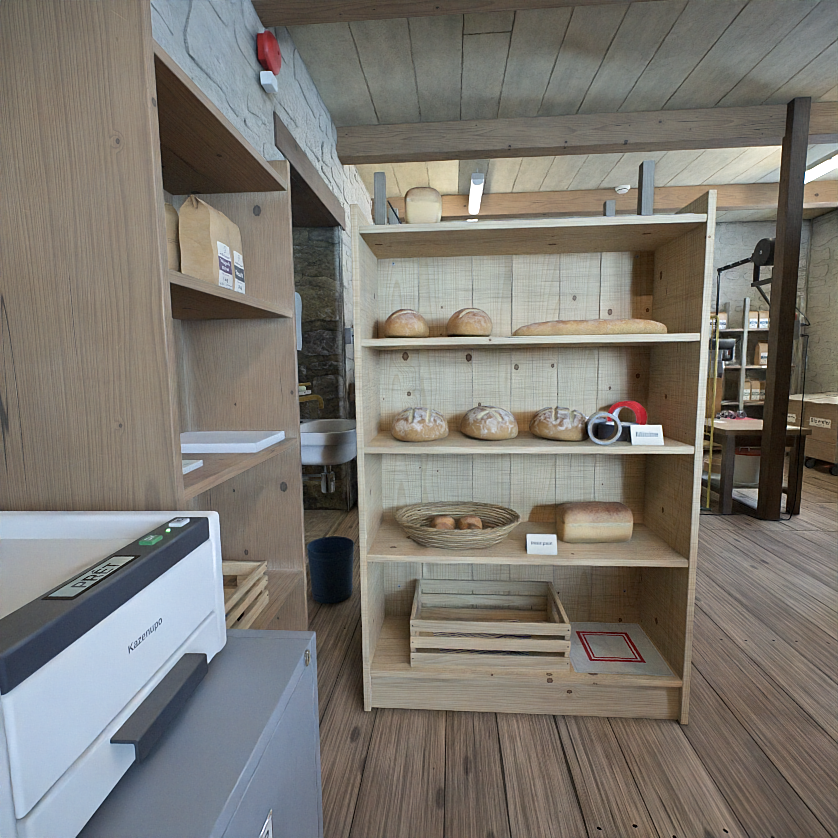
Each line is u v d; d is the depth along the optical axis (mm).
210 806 433
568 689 1506
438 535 1490
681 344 1454
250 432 1333
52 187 737
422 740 1424
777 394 3251
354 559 2761
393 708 1559
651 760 1343
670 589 1536
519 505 1778
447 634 1704
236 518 1434
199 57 1518
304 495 3690
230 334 1372
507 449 1418
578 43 2507
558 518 1596
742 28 2407
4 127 732
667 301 1548
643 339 1354
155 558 507
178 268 1145
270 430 1395
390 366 1756
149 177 724
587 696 1504
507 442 1491
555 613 1688
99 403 771
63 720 378
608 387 1706
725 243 5767
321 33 2402
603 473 1742
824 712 1517
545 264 1675
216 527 643
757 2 2234
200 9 1529
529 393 1729
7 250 754
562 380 1716
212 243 1063
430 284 1711
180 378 1373
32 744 349
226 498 1429
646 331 1401
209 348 1381
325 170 3028
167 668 521
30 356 771
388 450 1445
